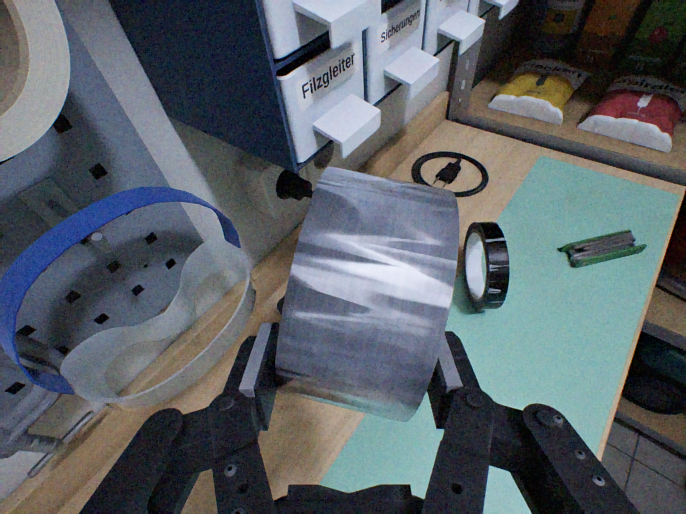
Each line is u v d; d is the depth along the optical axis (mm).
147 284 342
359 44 230
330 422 413
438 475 83
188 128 325
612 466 1091
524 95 694
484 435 97
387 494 87
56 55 162
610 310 466
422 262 119
